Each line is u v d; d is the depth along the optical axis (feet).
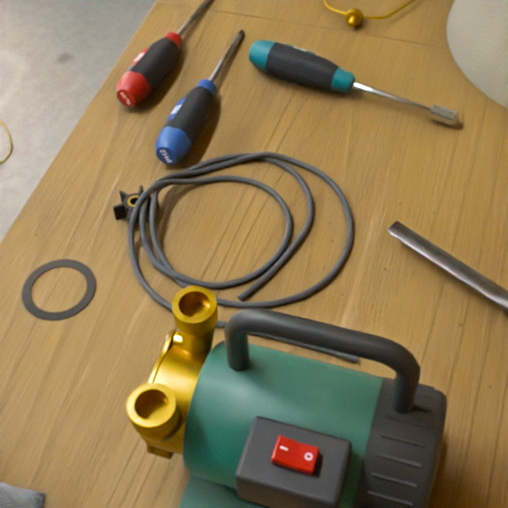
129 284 2.044
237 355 1.442
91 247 2.125
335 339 1.311
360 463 1.390
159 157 2.264
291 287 2.018
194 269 2.066
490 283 1.931
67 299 2.022
